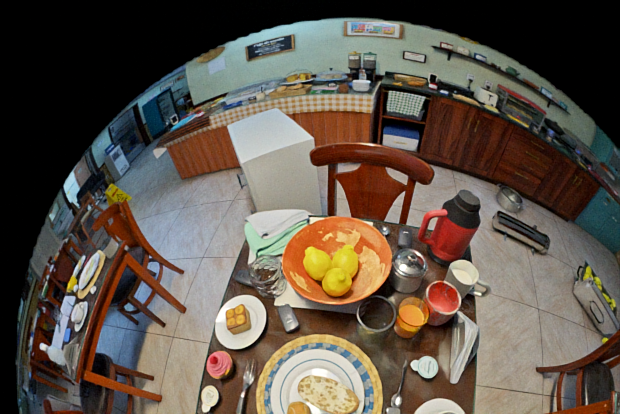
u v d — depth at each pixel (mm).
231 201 1746
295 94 1104
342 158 771
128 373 1119
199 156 1622
